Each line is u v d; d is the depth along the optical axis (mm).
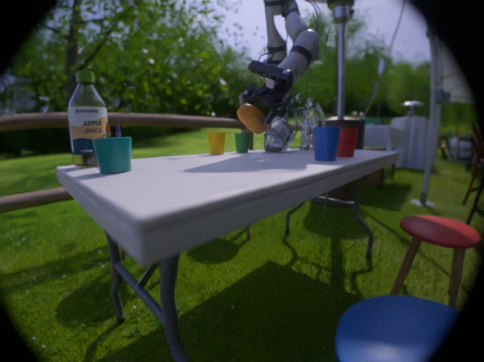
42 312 727
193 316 762
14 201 974
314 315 750
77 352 583
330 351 602
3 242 1238
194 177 347
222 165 505
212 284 942
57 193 1117
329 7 1789
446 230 665
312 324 710
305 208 1896
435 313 332
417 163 4400
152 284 941
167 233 188
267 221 1659
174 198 222
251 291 893
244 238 1350
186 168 462
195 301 839
